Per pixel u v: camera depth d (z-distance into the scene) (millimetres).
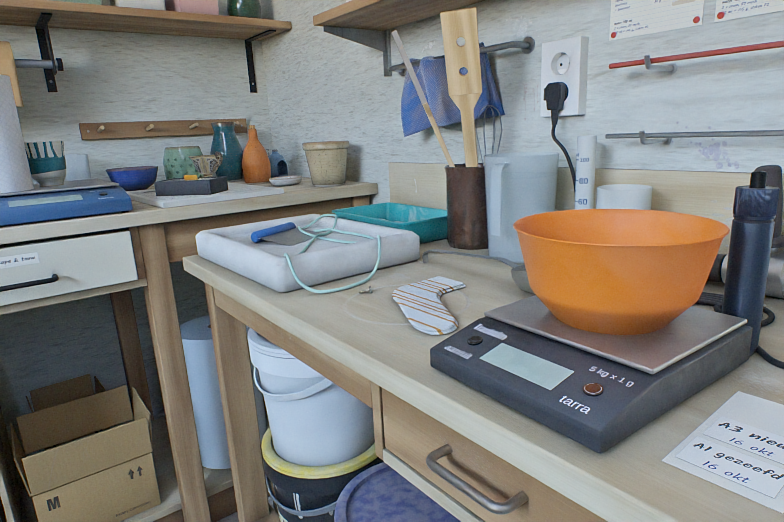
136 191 1474
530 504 477
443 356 526
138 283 1179
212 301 1124
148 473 1354
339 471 1037
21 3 1286
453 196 1064
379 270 951
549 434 427
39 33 1511
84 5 1364
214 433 1493
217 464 1519
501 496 506
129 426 1291
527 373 466
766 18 715
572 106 944
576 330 511
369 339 639
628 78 879
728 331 495
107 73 1635
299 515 1071
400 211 1377
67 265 1071
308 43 1657
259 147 1633
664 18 815
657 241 577
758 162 754
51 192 1128
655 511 339
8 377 1614
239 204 1264
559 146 965
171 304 1231
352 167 1593
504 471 496
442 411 499
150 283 1195
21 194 1077
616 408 403
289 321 745
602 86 918
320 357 765
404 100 1223
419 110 1217
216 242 1031
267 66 1910
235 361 1176
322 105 1661
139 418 1443
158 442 1672
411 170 1355
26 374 1641
